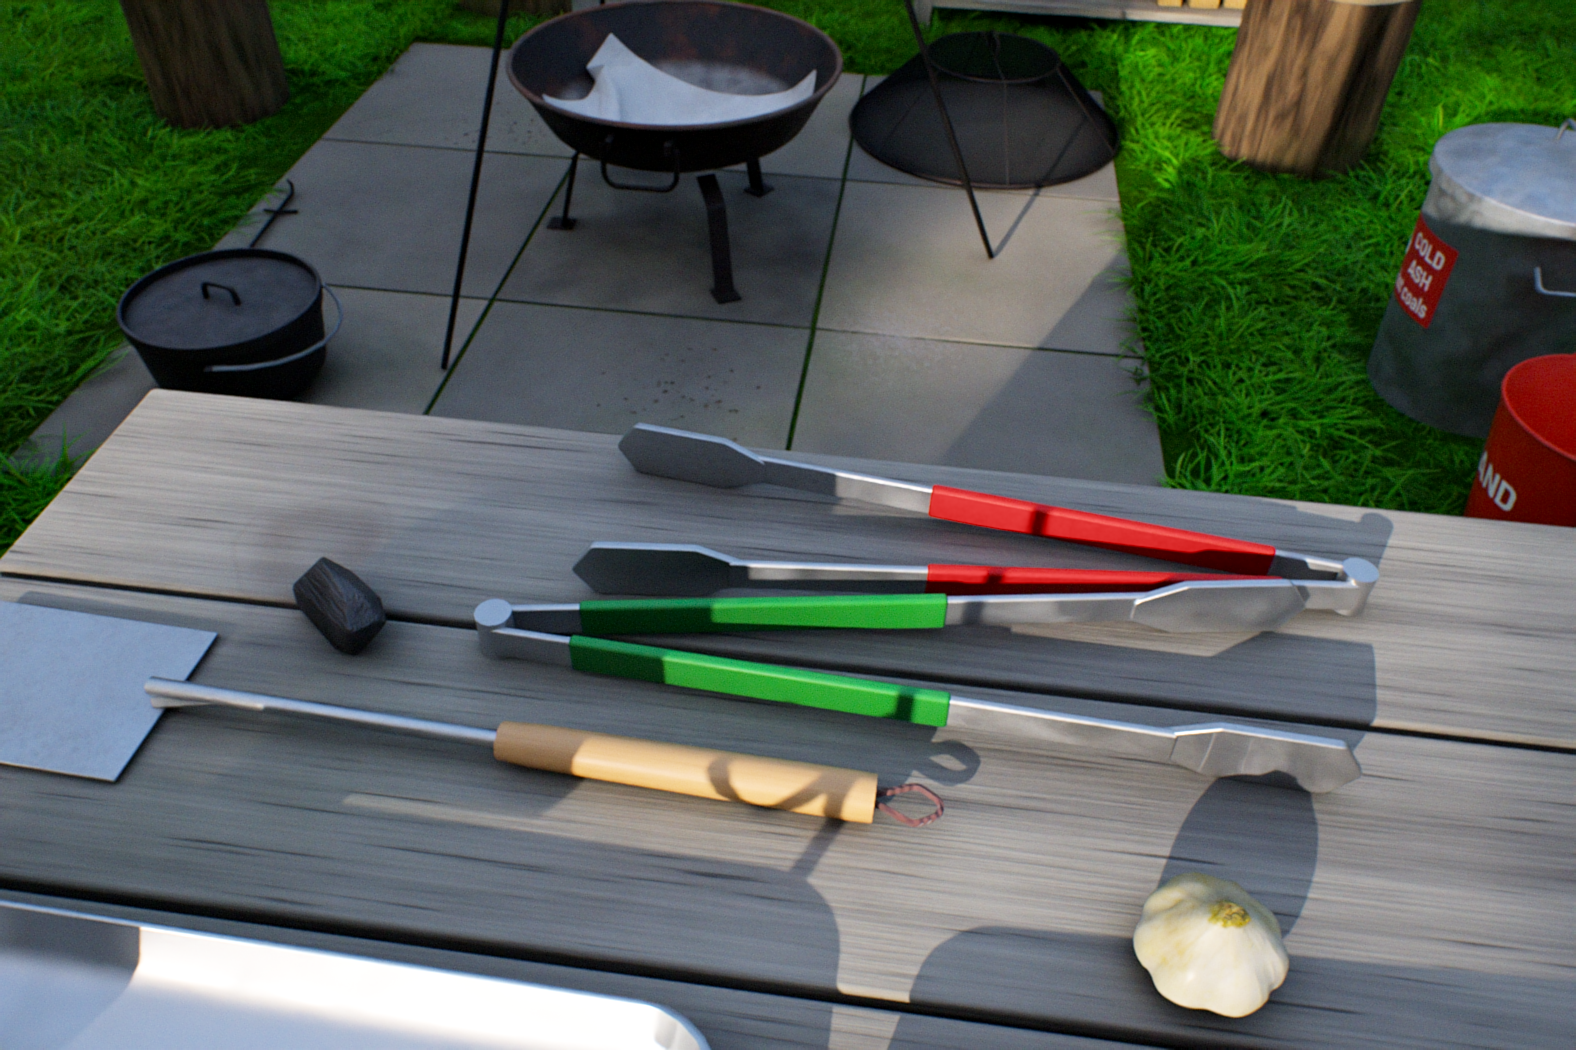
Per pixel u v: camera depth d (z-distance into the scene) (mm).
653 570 544
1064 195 2586
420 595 553
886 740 496
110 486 605
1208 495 617
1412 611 558
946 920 436
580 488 611
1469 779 488
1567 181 1734
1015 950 428
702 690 514
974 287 2295
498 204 2505
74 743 483
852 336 2161
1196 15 3155
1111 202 2566
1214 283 2330
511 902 438
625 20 2392
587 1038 392
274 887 441
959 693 516
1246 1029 408
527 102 2891
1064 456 1915
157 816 462
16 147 2608
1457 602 563
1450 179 1802
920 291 2280
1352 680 526
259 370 1864
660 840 459
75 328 2098
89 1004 403
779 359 2102
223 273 1980
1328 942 433
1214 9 3191
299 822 462
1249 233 2356
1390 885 451
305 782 475
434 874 446
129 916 431
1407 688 523
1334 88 2531
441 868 448
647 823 464
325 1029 398
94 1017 399
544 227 2436
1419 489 1865
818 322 2193
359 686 512
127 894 439
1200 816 472
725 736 496
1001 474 626
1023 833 464
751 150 2081
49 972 409
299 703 484
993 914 438
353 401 1986
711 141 2012
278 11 3264
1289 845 463
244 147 2686
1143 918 419
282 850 452
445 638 534
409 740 492
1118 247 2421
